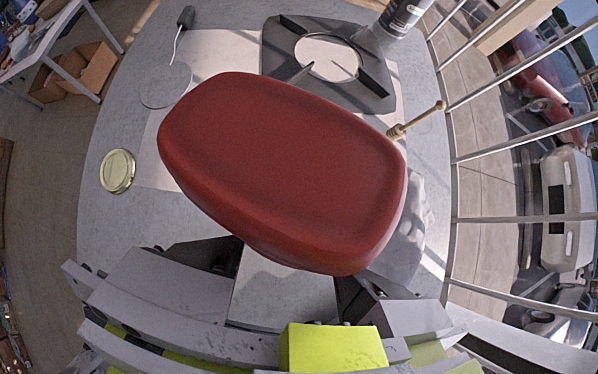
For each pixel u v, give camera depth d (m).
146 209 0.216
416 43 0.321
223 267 0.075
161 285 0.052
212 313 0.051
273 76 0.255
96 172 0.208
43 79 0.749
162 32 0.247
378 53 0.289
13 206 0.689
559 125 0.113
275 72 0.256
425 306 0.076
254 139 0.052
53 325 0.649
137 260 0.056
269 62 0.257
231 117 0.055
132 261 0.054
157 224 0.216
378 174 0.051
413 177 0.230
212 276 0.064
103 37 1.028
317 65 0.272
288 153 0.051
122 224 0.207
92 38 1.007
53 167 0.859
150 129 0.227
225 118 0.054
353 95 0.268
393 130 0.253
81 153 0.925
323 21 0.283
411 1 0.216
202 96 0.058
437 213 0.272
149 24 0.245
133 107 0.227
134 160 0.218
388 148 0.053
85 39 0.992
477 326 0.247
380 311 0.072
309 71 0.268
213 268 0.074
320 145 0.053
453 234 0.339
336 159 0.051
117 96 0.224
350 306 0.096
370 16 0.312
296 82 0.258
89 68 0.781
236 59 0.256
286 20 0.257
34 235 0.744
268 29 0.265
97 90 0.943
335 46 0.283
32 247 0.721
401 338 0.056
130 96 0.228
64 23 0.389
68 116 0.921
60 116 0.903
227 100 0.057
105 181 0.201
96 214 0.201
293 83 0.252
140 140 0.224
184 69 0.241
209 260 0.078
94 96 0.893
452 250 0.333
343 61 0.280
